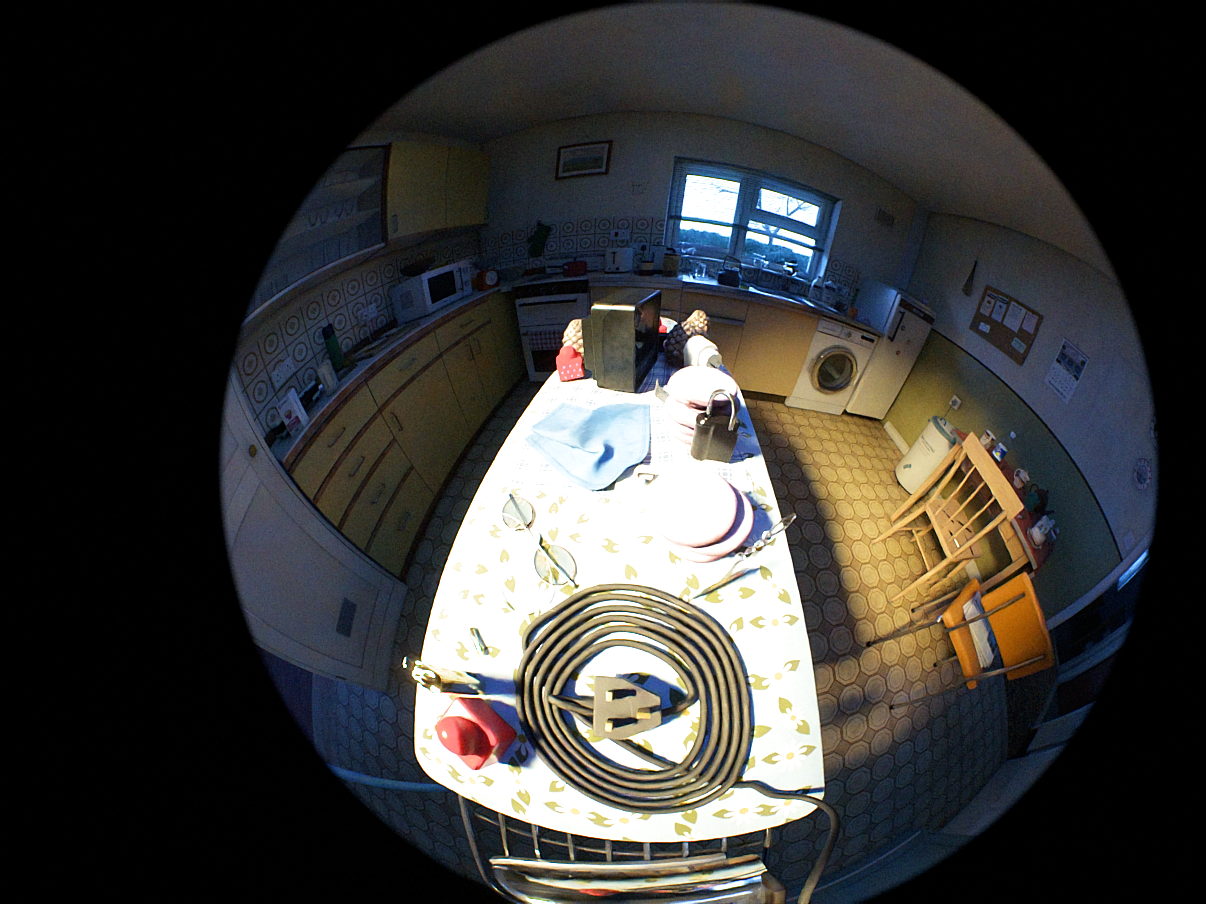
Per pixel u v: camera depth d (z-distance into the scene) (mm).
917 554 1263
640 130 835
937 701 595
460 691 95
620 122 750
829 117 444
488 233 1254
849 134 542
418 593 740
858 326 1564
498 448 1448
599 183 1167
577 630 177
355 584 408
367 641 365
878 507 1509
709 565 242
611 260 1397
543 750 103
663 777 99
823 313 1521
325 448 313
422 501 909
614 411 367
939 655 785
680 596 218
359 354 538
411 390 771
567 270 1326
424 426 904
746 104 541
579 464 304
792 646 192
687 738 132
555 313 1470
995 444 1032
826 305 1684
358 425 478
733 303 1528
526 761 90
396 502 721
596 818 66
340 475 394
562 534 242
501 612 176
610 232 1499
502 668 142
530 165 893
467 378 1211
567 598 195
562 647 164
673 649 180
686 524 211
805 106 414
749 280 1844
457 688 94
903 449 2011
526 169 911
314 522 249
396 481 725
